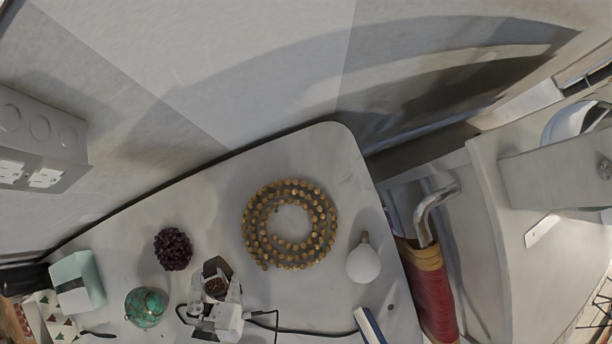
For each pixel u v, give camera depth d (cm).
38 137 8.2
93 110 13.3
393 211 65.4
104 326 34.8
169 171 33.9
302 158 35.8
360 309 22.3
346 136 35.8
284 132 38.5
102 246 36.0
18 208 15.1
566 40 22.8
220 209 35.6
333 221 34.2
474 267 30.9
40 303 26.6
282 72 21.4
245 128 31.0
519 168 17.7
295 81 24.0
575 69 78.6
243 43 15.4
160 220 35.9
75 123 12.2
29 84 6.4
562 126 14.6
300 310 34.1
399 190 64.3
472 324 33.9
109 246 36.0
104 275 35.6
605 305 86.6
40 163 8.7
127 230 36.0
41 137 8.5
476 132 108.8
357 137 62.0
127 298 28.6
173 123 22.0
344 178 35.3
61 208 23.9
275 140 36.1
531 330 19.0
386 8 15.6
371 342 21.9
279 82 23.0
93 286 32.8
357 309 22.2
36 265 31.0
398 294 33.7
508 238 20.3
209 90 19.5
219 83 19.1
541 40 23.9
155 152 25.9
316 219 34.1
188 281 35.0
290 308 34.2
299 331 33.6
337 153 35.6
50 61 6.6
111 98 13.5
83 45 7.7
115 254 35.8
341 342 33.5
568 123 14.6
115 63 10.8
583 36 19.0
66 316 33.3
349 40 19.4
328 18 15.6
